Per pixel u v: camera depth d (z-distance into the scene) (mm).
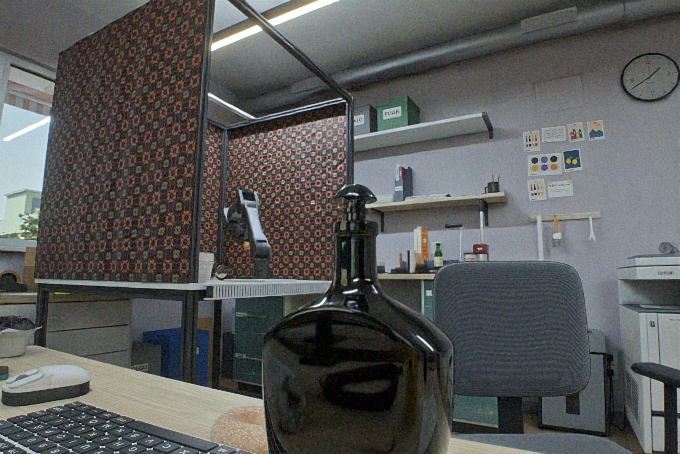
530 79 2683
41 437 320
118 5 2537
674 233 2181
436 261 2472
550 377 1036
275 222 2265
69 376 483
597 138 2434
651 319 1642
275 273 2223
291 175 2249
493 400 2016
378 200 2937
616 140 2383
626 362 2015
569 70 2562
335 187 2101
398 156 3122
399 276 2323
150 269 1149
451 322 1093
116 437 330
